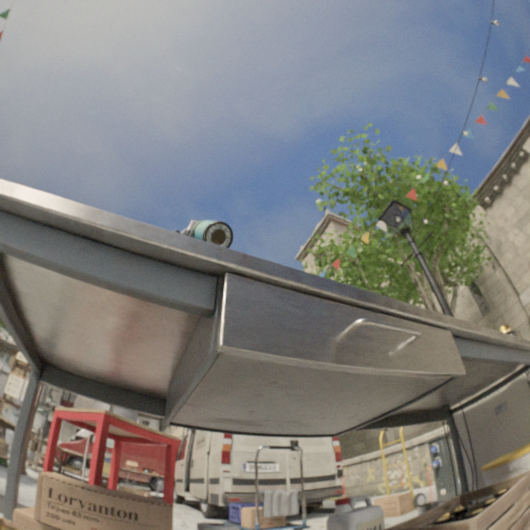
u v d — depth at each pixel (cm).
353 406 53.7
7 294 43.2
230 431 66.6
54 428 85.9
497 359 60.2
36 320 49.5
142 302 44.1
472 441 106.6
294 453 342.3
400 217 374.9
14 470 39.6
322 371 38.6
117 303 44.3
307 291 42.8
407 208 396.6
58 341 55.6
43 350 60.3
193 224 80.2
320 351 35.9
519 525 24.6
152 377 66.6
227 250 40.1
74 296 43.1
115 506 37.4
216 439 345.5
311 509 342.2
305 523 154.2
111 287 32.1
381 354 40.1
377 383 44.4
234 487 278.9
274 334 34.8
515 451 64.2
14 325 45.9
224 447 313.7
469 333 57.6
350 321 42.3
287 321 37.2
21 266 37.6
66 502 32.1
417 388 49.9
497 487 46.8
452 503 54.3
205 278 38.7
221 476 284.3
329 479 326.2
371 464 437.8
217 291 38.3
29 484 177.3
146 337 52.0
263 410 51.8
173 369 62.4
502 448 87.1
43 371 64.8
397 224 379.0
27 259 28.4
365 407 55.4
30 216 30.8
